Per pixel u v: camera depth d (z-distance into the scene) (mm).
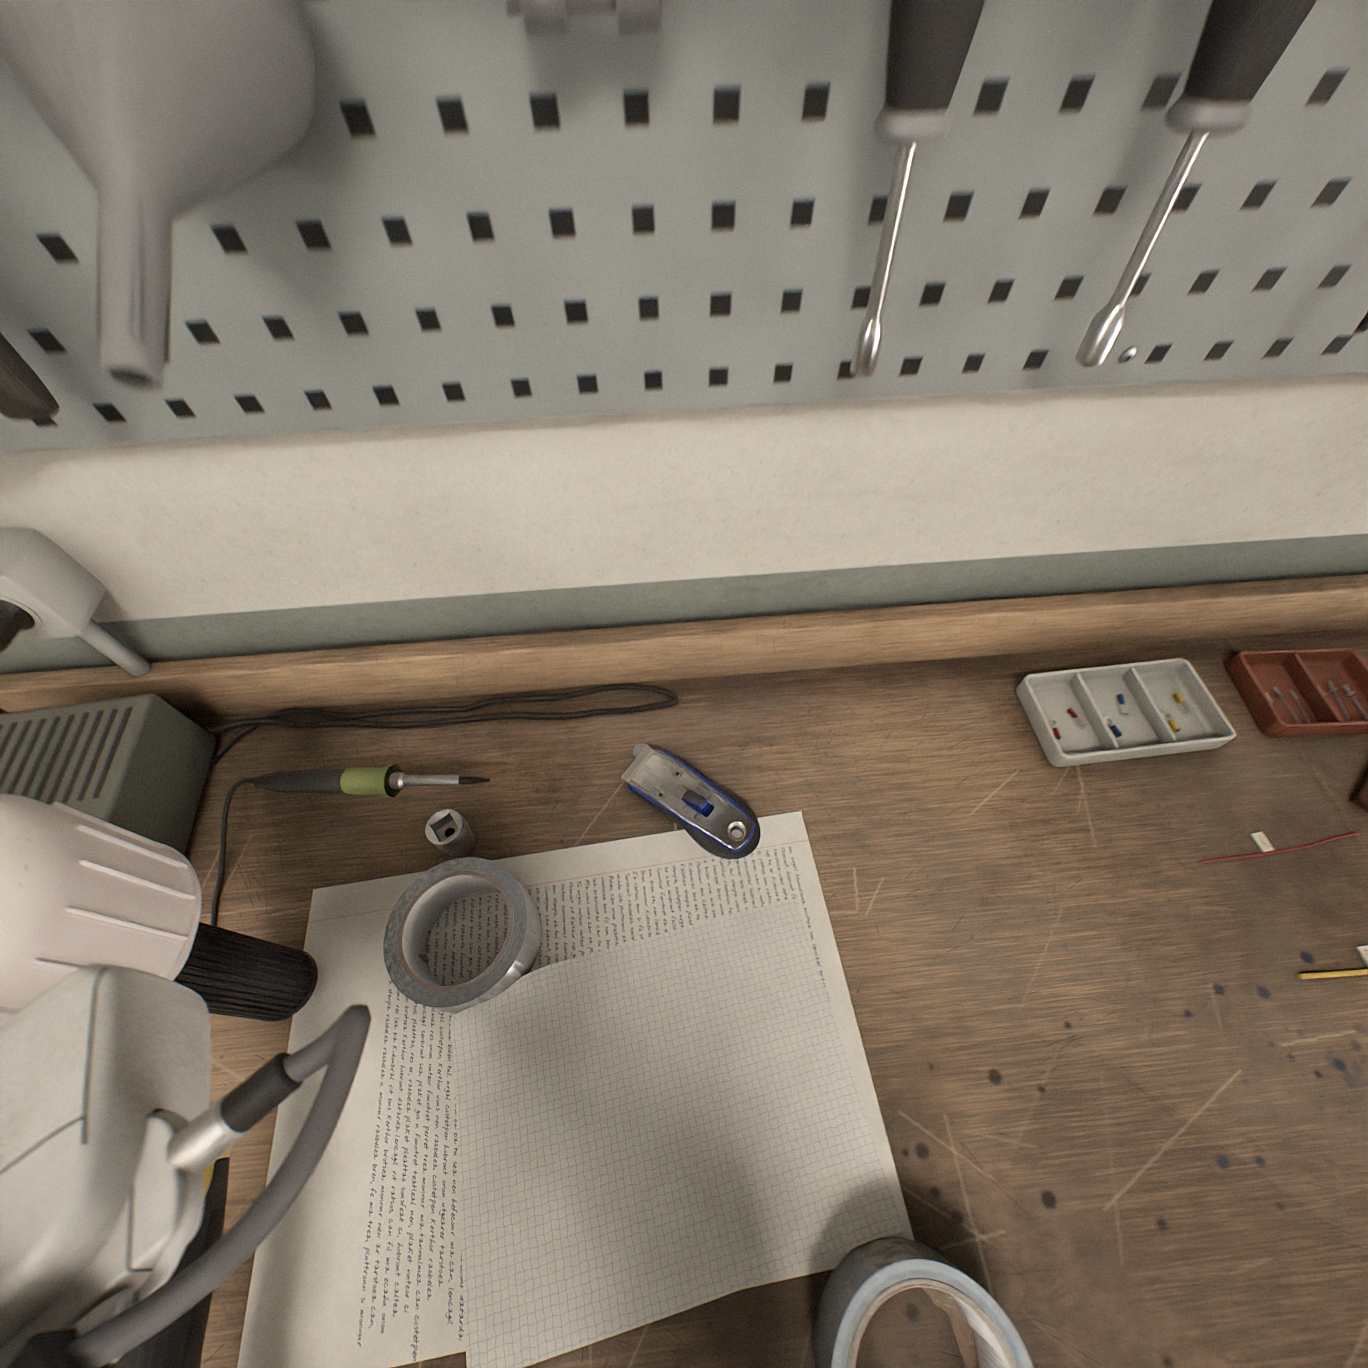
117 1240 138
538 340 336
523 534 484
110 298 187
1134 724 601
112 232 189
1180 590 604
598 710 607
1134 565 585
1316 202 313
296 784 513
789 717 609
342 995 479
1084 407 434
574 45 242
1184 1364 375
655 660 599
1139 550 567
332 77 243
